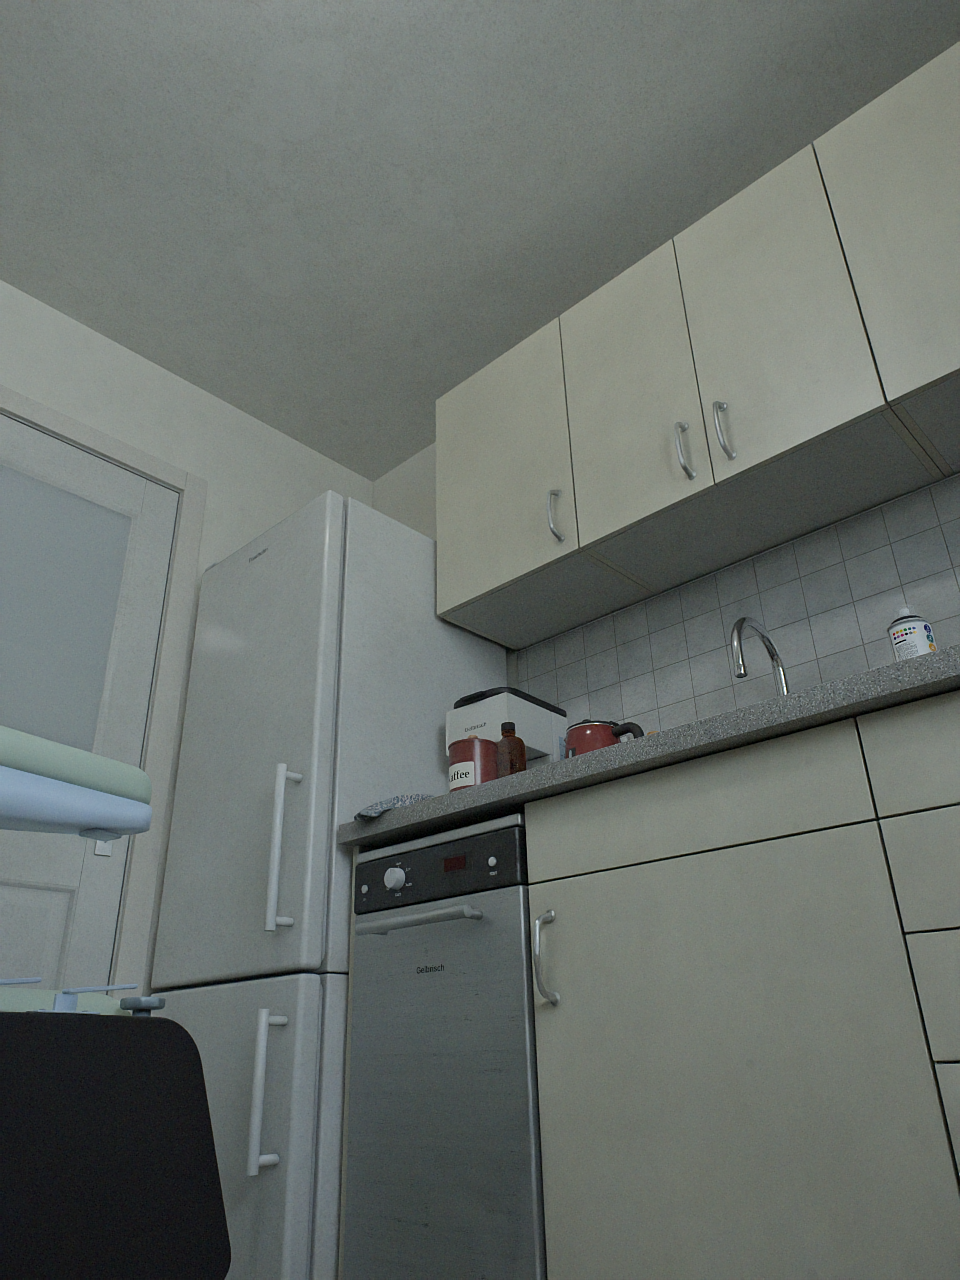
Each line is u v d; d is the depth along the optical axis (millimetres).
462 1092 1469
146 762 2309
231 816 2059
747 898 1243
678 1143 1206
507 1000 1462
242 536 2808
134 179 2196
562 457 2163
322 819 1865
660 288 2102
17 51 1914
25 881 2021
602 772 1436
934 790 1116
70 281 2474
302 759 1928
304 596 2129
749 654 2007
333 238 2367
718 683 2041
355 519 2237
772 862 1234
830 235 1802
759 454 1761
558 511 2115
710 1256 1134
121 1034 1129
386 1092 1586
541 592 2218
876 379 1630
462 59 1953
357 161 2167
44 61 1935
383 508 3255
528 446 2265
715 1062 1205
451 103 2042
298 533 2242
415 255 2423
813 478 1807
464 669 2365
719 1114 1180
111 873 2169
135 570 2487
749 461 1773
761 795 1275
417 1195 1470
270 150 2135
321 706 1961
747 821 1278
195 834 2148
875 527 1889
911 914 1092
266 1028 1659
